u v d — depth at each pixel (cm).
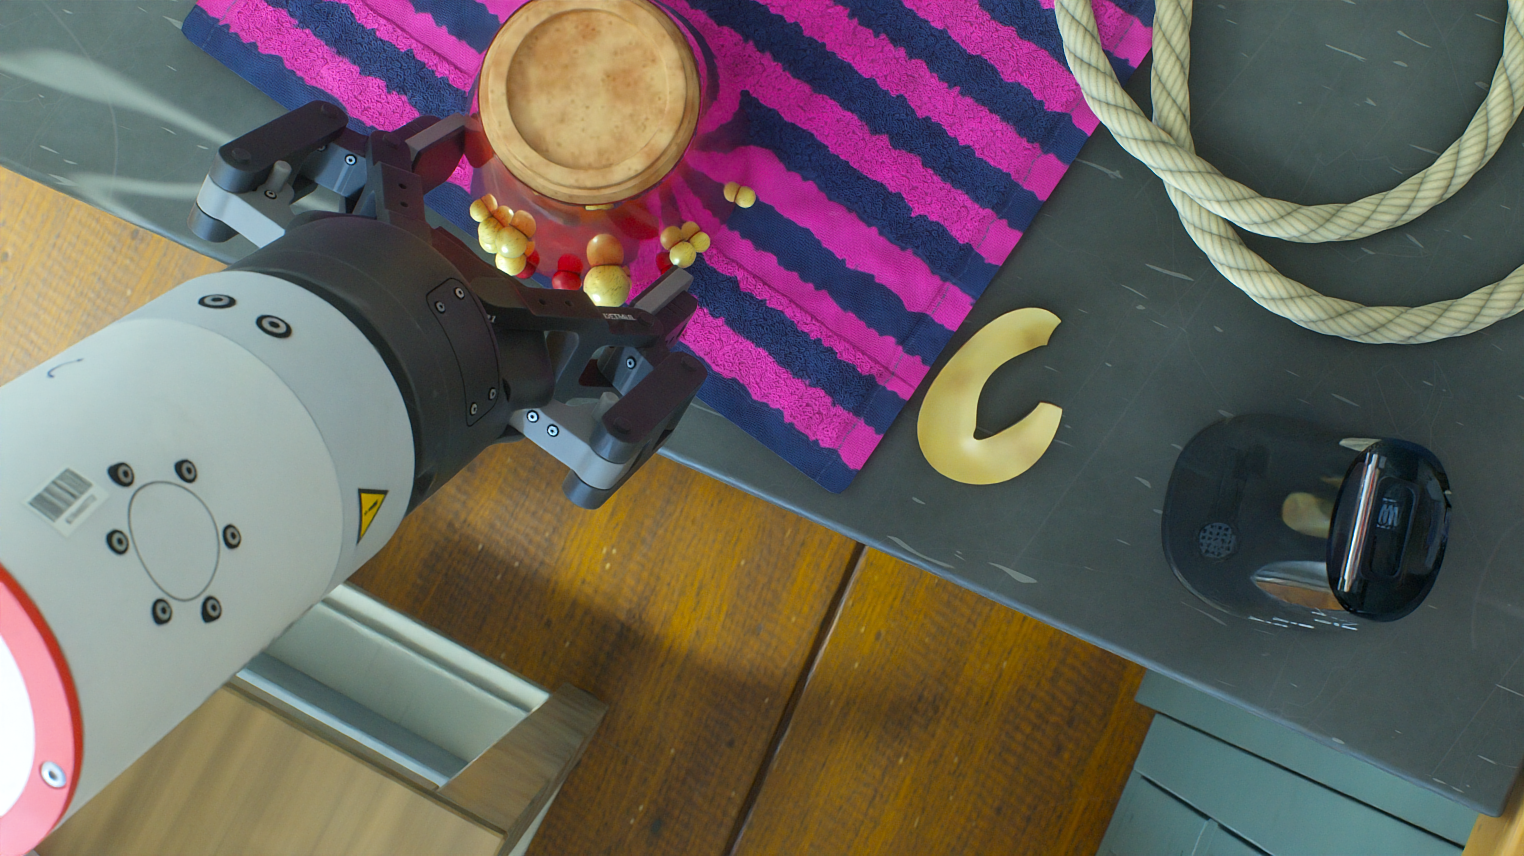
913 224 74.4
